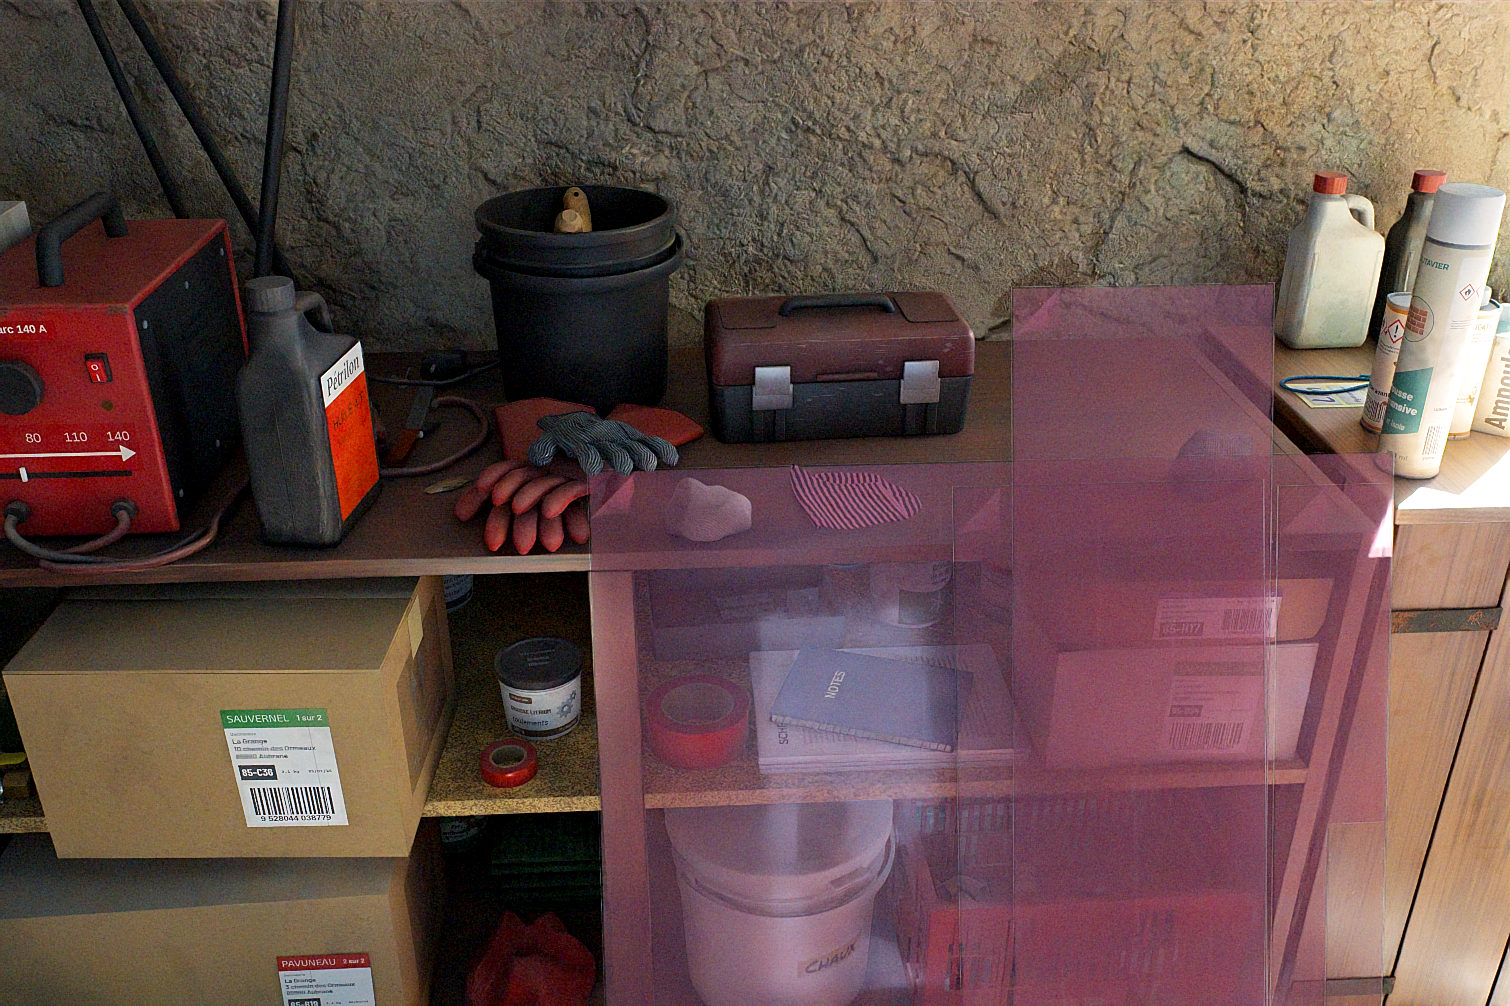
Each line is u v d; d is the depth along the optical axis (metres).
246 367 1.235
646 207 1.657
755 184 1.787
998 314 1.884
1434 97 1.794
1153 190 1.823
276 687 1.260
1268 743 1.355
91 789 1.312
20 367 1.215
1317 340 1.768
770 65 1.720
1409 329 1.380
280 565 1.291
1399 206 1.857
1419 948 1.666
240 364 1.523
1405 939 1.657
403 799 1.337
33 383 1.219
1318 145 1.811
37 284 1.263
